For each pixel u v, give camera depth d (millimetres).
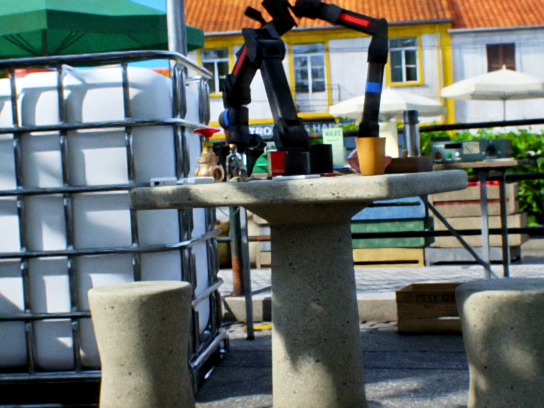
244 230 4862
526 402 2632
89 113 3564
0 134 3566
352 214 2913
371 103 3169
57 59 3530
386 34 3143
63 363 3631
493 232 5155
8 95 3615
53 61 3535
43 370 3671
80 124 3534
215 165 2983
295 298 2883
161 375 3117
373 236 5366
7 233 3604
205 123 4373
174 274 3626
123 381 3110
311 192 2585
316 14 3171
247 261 4864
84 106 3566
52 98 3578
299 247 2877
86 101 3566
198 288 4002
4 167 3596
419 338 4668
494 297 2624
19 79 3683
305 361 2875
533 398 2633
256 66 2845
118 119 3557
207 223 4238
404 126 5028
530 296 2600
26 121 3584
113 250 3539
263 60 2806
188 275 3679
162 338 3107
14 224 3600
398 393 3557
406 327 4793
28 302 3586
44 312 3579
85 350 3602
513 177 5107
